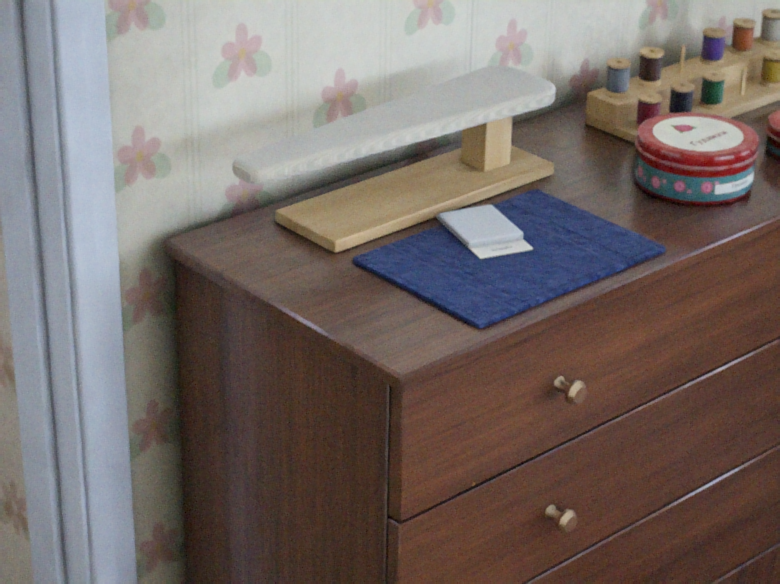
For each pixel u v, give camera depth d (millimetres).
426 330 1730
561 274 1830
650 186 2010
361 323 1741
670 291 1909
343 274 1832
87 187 1815
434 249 1877
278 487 1892
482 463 1798
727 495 2136
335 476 1804
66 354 1901
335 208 1939
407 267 1839
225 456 1955
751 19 2304
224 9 1867
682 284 1919
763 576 2264
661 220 1957
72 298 1868
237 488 1956
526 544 1898
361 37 2008
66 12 1727
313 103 1996
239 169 1815
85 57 1757
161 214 1908
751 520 2194
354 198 1962
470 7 2106
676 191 1990
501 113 1970
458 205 1972
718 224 1951
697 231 1934
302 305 1772
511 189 2024
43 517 2034
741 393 2075
